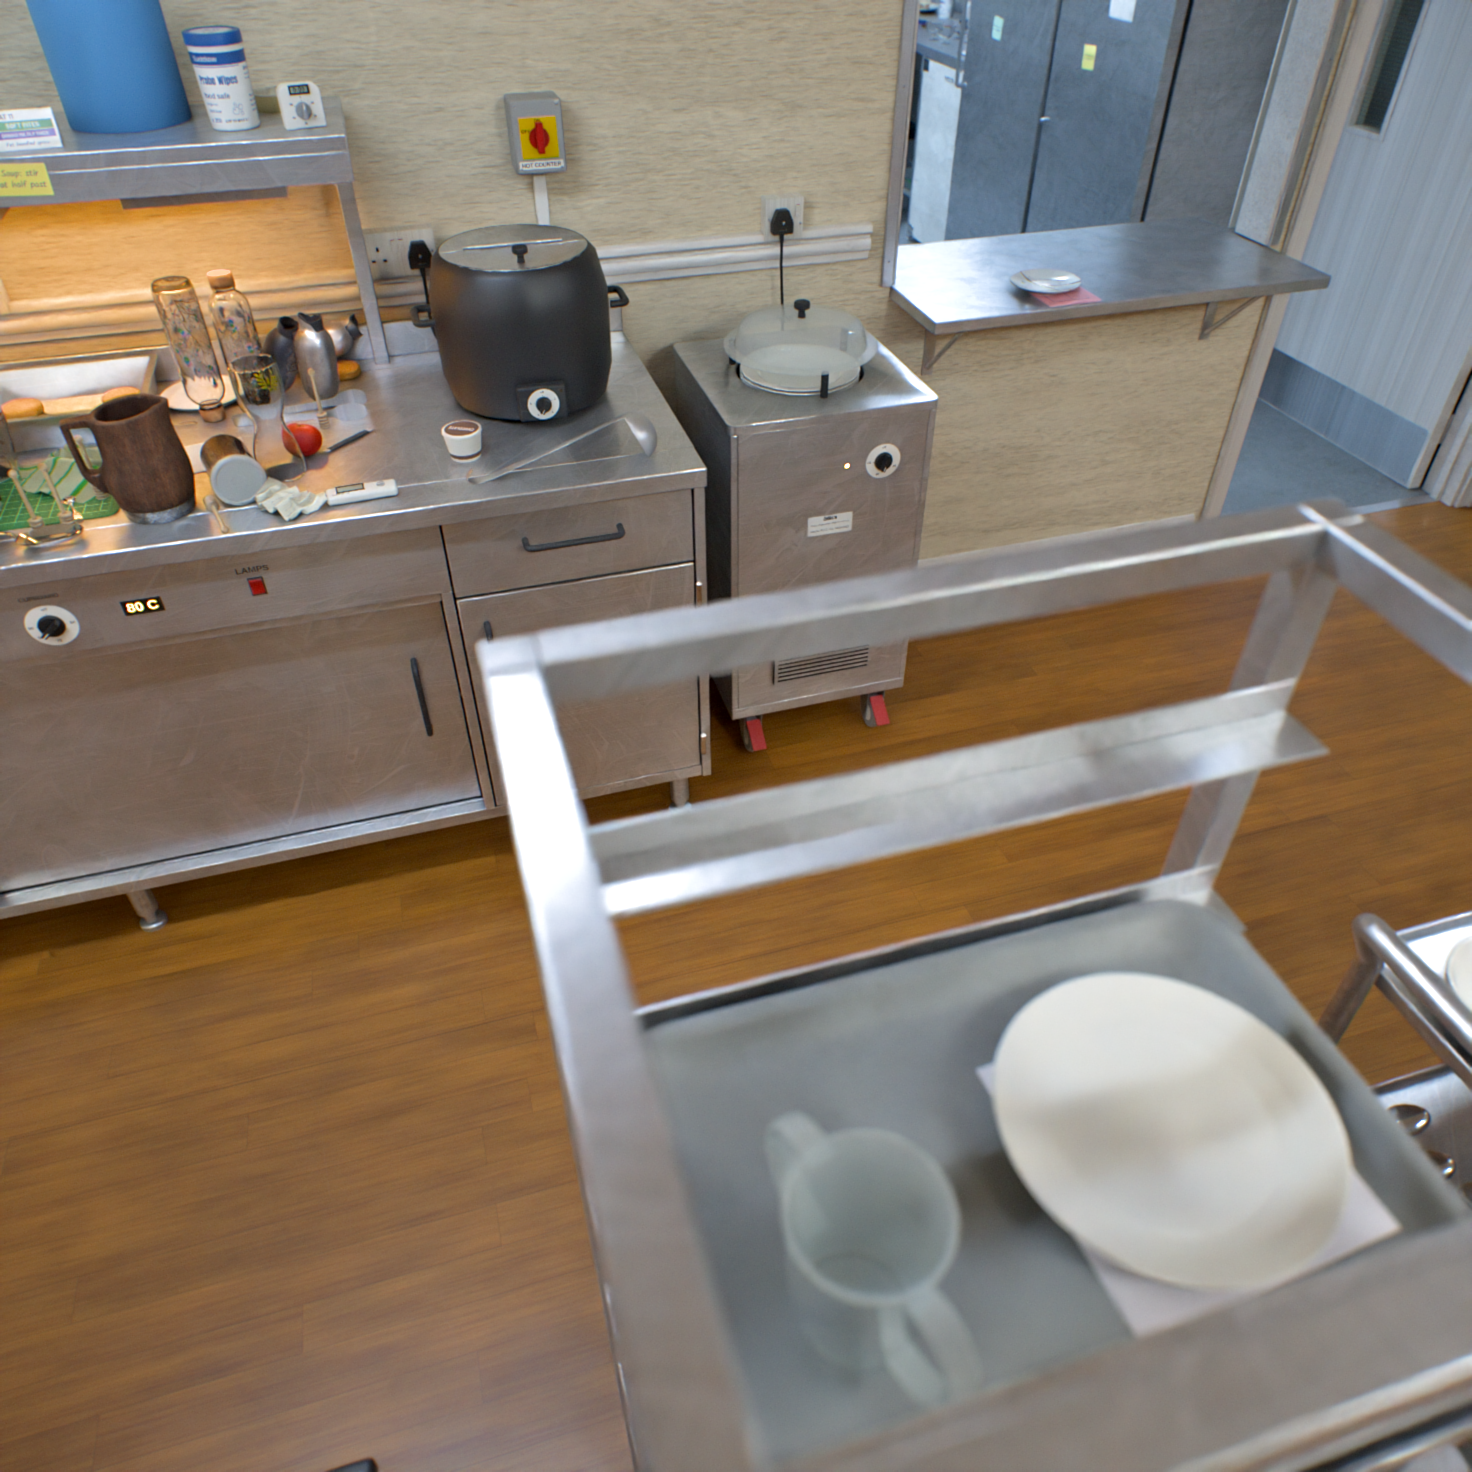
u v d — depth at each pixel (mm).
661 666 503
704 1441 253
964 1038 667
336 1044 2067
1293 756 630
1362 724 2782
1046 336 2797
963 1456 251
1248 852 2443
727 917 2302
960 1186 596
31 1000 2145
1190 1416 257
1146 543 560
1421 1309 275
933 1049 661
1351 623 3126
